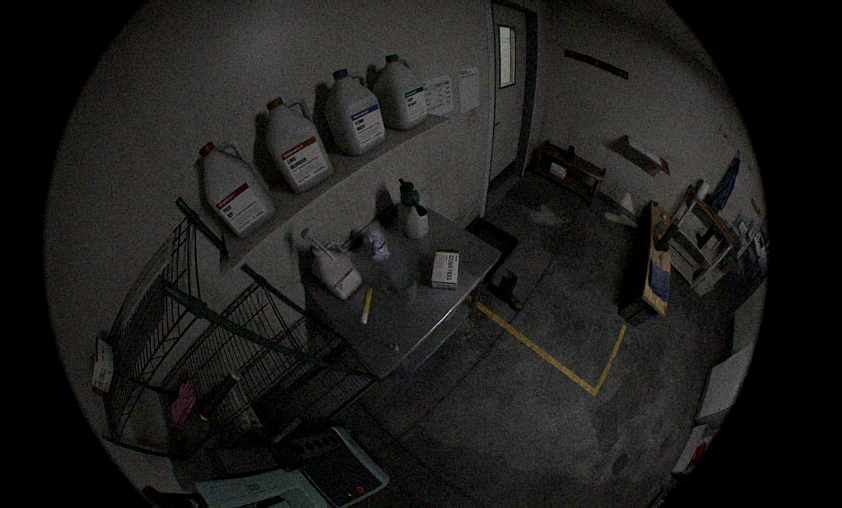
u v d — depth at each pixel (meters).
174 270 0.531
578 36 1.038
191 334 0.672
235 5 0.211
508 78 2.585
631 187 1.720
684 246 1.279
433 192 1.443
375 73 0.706
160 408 0.459
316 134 0.546
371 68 0.681
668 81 0.534
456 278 0.890
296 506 0.391
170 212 0.450
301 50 0.475
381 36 0.603
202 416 0.441
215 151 0.405
